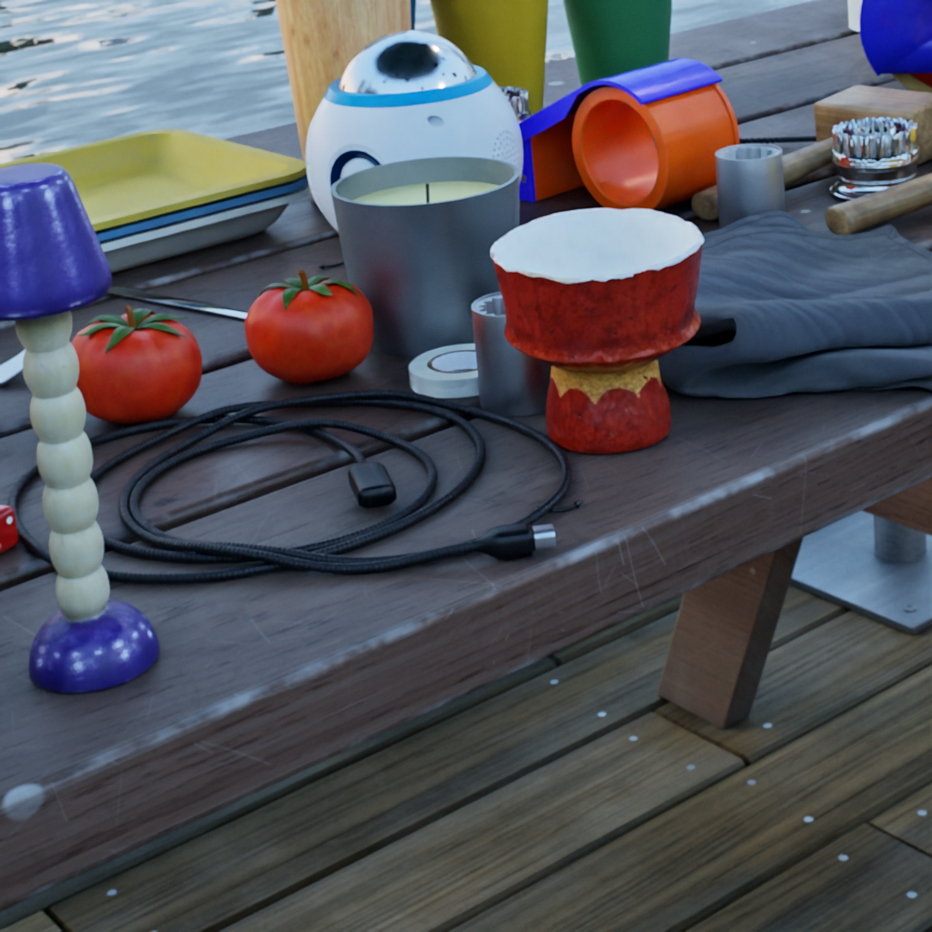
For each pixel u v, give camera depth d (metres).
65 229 0.596
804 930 1.622
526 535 0.689
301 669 0.628
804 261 0.983
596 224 0.819
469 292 0.904
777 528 0.757
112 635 0.629
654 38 1.393
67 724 0.606
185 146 1.243
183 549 0.713
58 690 0.624
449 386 0.854
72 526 0.624
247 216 1.124
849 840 1.740
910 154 1.100
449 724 1.994
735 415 0.808
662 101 1.086
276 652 0.640
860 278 0.966
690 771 1.870
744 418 0.804
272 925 1.690
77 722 0.606
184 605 0.679
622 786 1.855
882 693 1.981
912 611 2.121
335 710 0.636
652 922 1.650
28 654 0.653
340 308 0.873
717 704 1.936
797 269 0.973
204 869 1.782
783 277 0.960
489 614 0.671
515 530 0.691
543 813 1.822
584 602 0.698
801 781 1.838
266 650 0.642
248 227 1.131
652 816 1.811
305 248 1.108
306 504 0.756
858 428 0.784
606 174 1.129
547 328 0.754
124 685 0.627
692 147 1.086
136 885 1.766
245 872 1.772
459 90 1.048
